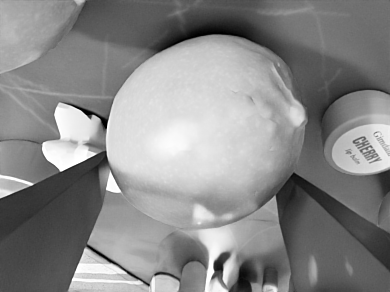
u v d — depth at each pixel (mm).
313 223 86
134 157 90
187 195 85
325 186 165
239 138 75
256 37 103
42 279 82
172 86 80
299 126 79
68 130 156
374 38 88
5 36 65
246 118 74
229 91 74
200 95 76
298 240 96
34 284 78
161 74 84
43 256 80
